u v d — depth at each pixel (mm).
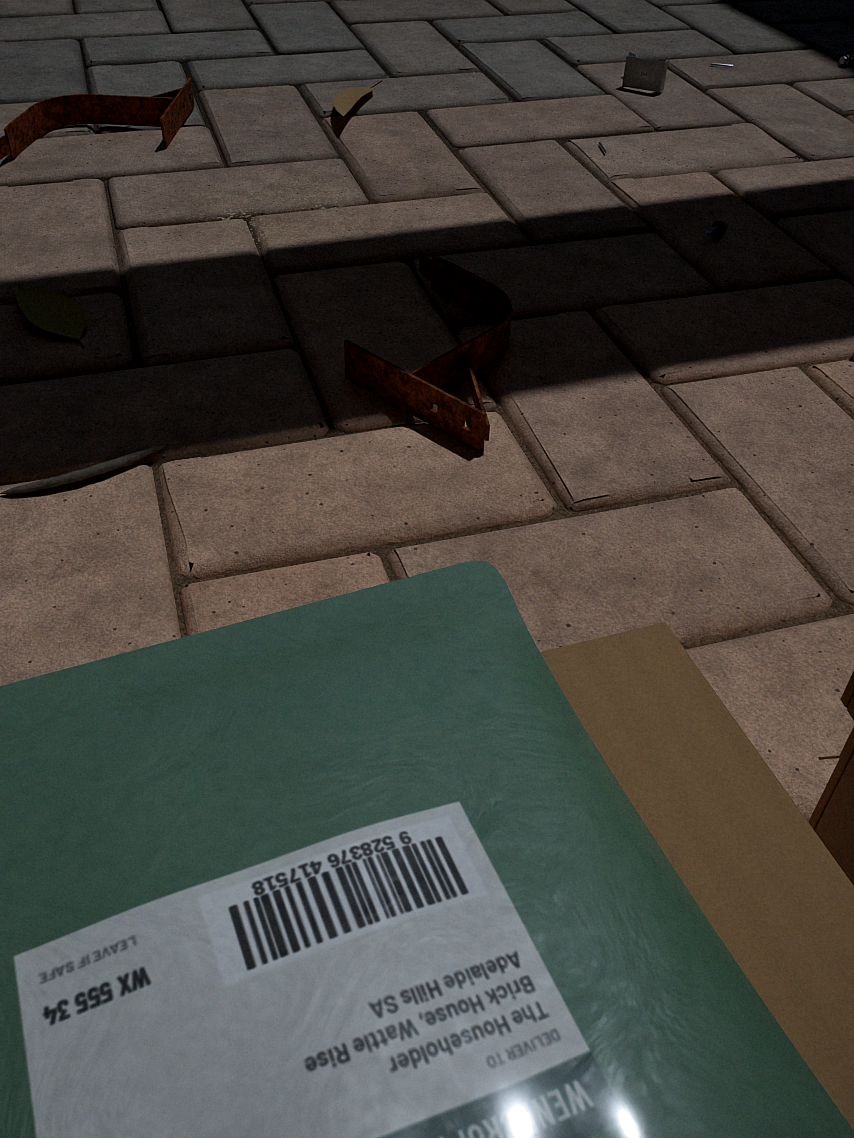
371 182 834
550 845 215
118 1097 174
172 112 884
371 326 658
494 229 771
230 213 782
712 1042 187
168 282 696
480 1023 185
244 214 784
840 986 225
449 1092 175
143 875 205
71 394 590
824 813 336
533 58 1097
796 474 551
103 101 899
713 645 455
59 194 798
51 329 633
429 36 1147
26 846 214
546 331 660
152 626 454
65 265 710
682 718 280
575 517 520
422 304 681
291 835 212
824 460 561
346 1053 178
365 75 1039
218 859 208
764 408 598
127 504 518
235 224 768
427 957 193
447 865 209
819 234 781
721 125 965
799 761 408
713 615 468
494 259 734
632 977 194
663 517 520
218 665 265
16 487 519
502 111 967
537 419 584
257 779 225
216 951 192
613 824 223
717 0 1300
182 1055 178
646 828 233
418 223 776
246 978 188
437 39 1139
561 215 793
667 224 787
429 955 193
